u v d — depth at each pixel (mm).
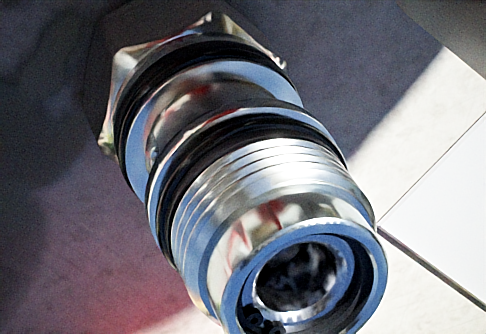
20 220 189
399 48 198
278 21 186
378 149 209
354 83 198
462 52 90
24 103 177
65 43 174
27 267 196
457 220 224
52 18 172
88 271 201
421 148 212
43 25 172
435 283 234
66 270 200
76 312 206
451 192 220
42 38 172
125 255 202
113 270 203
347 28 191
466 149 215
